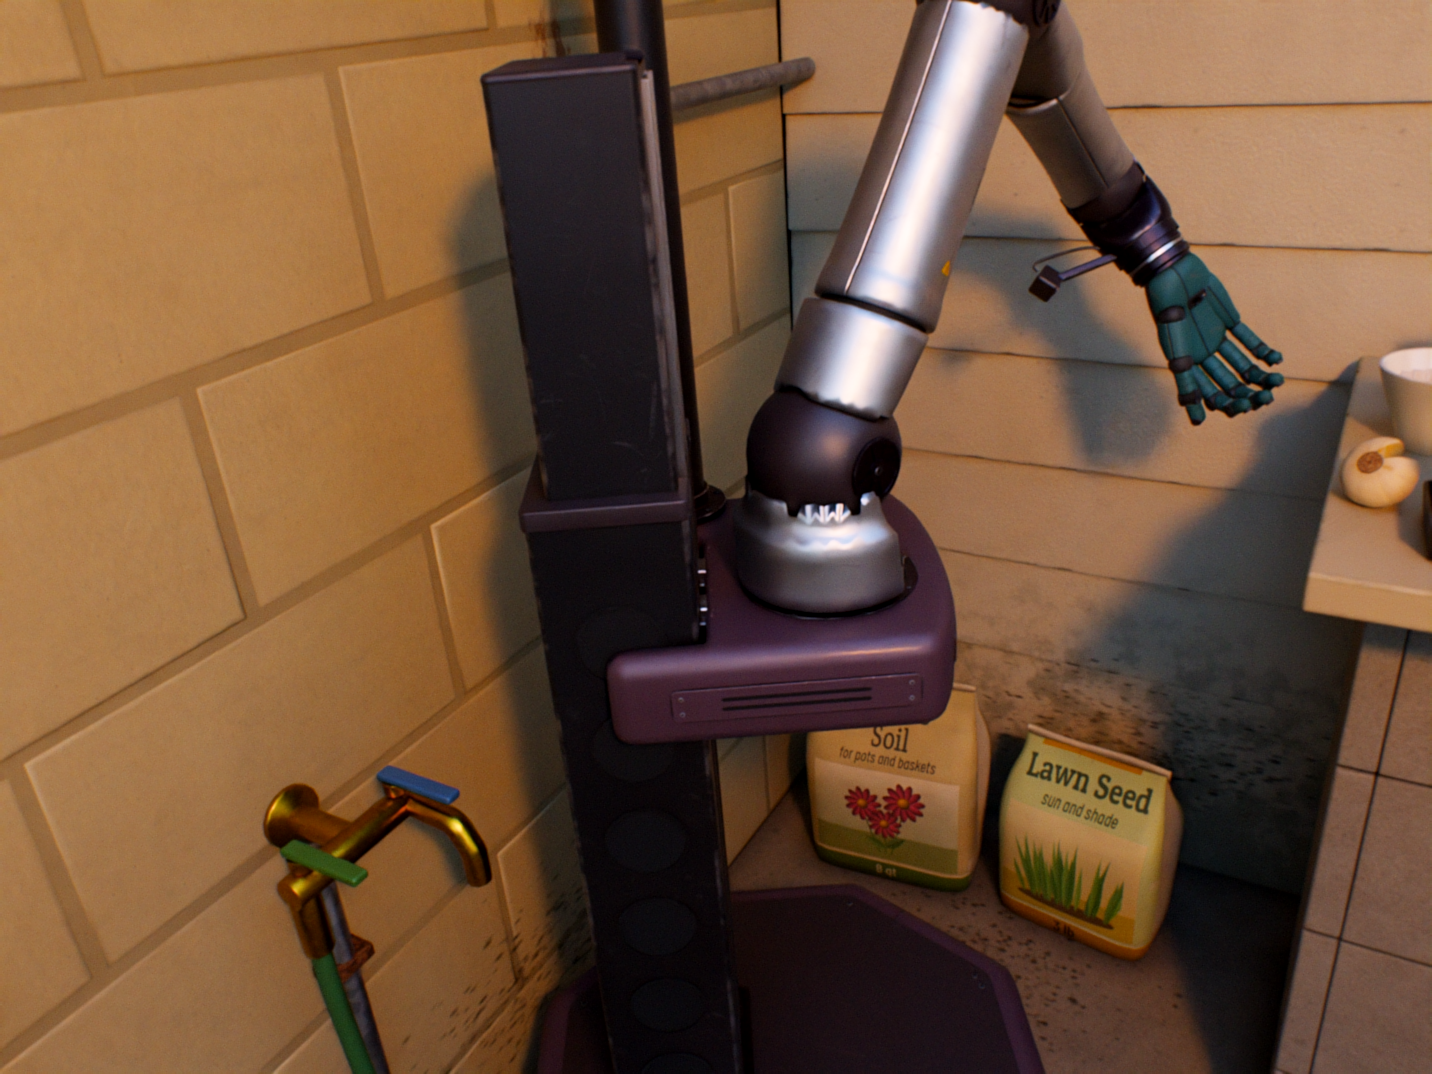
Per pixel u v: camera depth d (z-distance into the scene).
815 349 0.814
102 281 0.766
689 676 0.820
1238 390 1.110
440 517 1.089
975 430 1.584
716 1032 1.013
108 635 0.811
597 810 0.901
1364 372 1.234
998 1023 1.171
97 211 0.756
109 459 0.790
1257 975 1.515
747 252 1.509
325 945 0.919
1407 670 0.938
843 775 1.662
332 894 1.005
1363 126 1.217
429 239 1.016
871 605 0.844
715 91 1.279
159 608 0.842
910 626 0.828
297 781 0.986
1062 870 1.542
